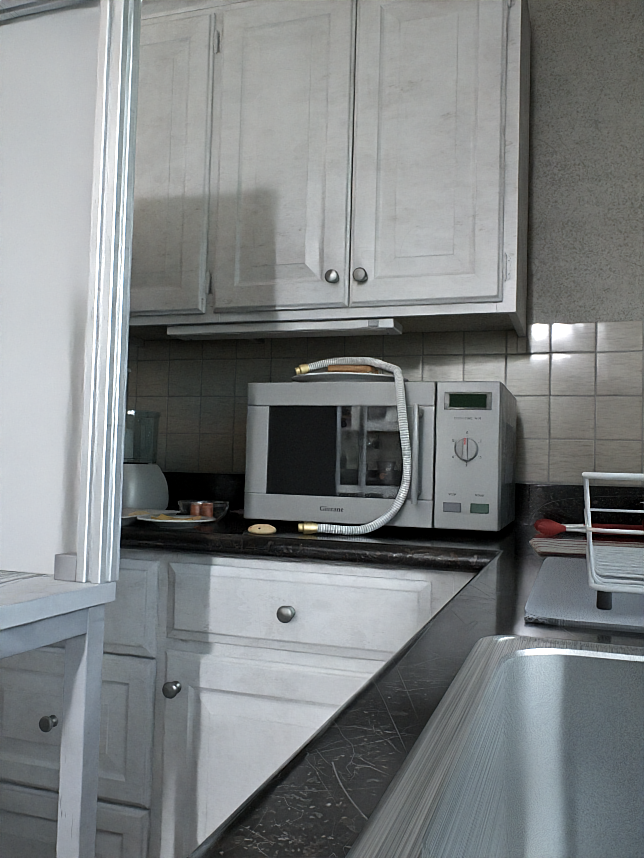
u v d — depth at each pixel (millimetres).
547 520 1634
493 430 1452
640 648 557
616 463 1788
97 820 1458
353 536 1427
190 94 1828
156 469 1948
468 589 835
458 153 1620
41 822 1504
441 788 307
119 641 1463
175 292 1813
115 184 1090
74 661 1061
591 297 1830
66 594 999
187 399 2149
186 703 1413
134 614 1456
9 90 1218
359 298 1669
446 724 380
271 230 1744
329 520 1545
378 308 1675
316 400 1567
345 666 1343
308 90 1734
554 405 1838
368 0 1699
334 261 1692
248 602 1385
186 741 1409
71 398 1145
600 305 1823
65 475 1141
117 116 1094
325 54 1732
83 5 1176
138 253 1851
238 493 2066
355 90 1706
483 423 1459
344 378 1654
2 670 1552
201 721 1406
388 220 1662
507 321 1782
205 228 1806
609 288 1818
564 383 1834
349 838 269
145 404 2191
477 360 1901
